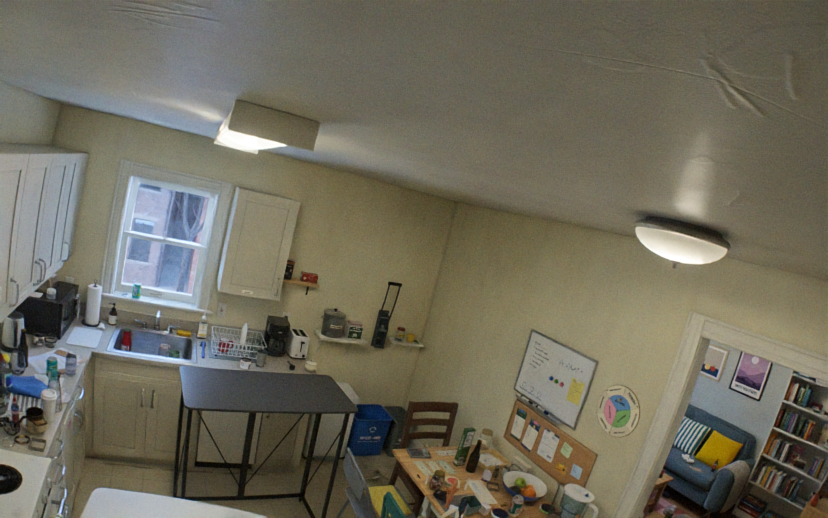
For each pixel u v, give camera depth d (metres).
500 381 3.251
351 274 3.901
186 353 3.228
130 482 2.572
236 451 3.067
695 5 0.218
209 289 3.375
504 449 3.048
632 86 0.376
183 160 3.146
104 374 2.570
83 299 2.954
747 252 1.440
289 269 3.527
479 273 3.741
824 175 0.394
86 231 2.900
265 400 2.375
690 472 3.791
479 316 3.630
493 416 3.231
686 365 2.018
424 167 1.703
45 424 1.563
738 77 0.281
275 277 3.284
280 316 3.683
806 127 0.307
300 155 2.884
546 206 2.040
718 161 0.508
